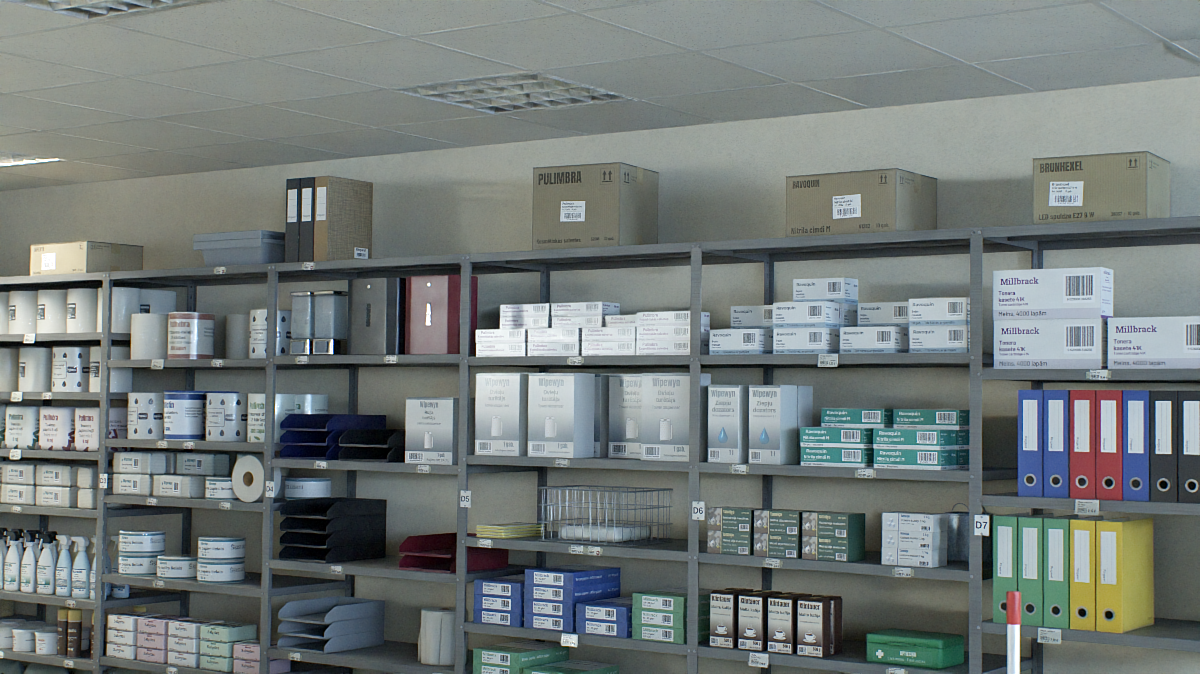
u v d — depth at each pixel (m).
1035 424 5.281
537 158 6.989
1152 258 5.579
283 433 7.201
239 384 7.891
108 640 7.598
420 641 6.777
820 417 6.224
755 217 6.409
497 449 6.445
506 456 6.387
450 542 6.939
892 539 5.534
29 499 7.950
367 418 7.128
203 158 7.655
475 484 7.098
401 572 6.648
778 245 5.781
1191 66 5.381
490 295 7.095
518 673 6.340
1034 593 5.262
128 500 7.537
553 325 6.497
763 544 5.789
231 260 7.325
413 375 7.310
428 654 6.632
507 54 5.311
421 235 7.317
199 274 7.346
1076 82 5.658
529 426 6.362
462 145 7.162
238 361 7.193
